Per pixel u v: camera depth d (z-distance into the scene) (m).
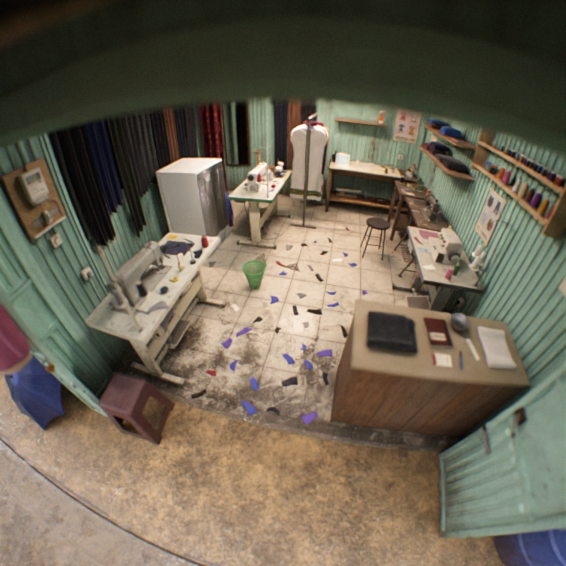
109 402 1.445
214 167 2.991
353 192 4.673
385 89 0.440
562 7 0.217
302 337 2.463
